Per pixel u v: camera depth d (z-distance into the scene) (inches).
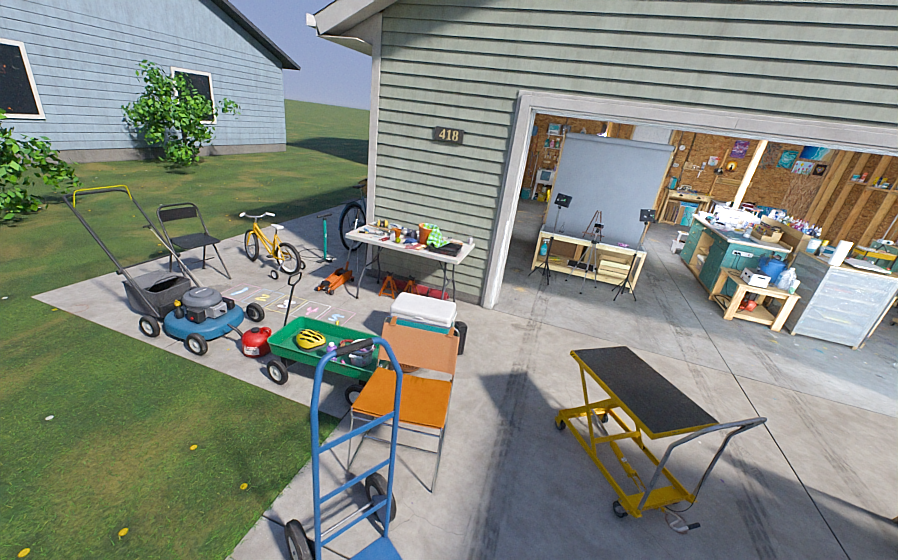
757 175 366.16
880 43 98.14
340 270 172.04
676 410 78.39
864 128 104.50
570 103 125.83
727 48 108.67
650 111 119.12
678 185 387.45
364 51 159.32
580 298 186.75
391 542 70.64
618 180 199.77
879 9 96.37
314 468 50.85
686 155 379.95
